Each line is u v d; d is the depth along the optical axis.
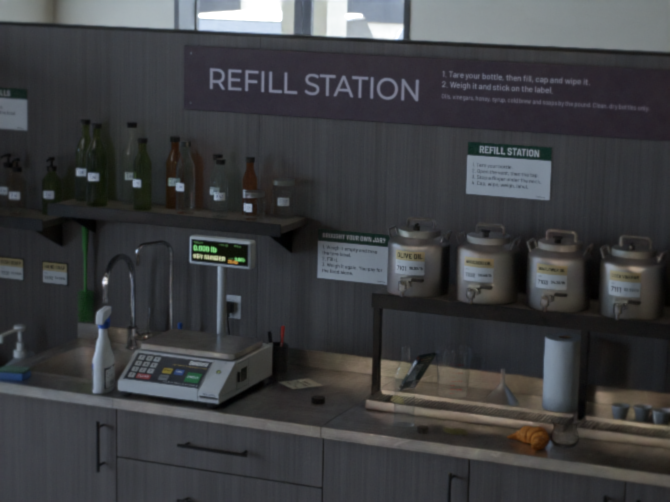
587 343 5.257
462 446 5.038
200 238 5.707
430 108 5.589
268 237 5.909
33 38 6.145
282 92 5.782
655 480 4.826
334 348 5.879
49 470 5.644
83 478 5.597
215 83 5.873
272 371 5.823
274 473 5.321
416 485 5.141
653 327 5.155
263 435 5.315
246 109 5.844
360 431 5.166
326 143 5.770
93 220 6.147
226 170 5.931
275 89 5.790
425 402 5.476
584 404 5.292
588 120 5.393
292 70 5.755
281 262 5.905
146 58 5.982
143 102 6.014
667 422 5.297
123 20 11.136
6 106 6.231
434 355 5.587
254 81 5.816
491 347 5.658
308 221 5.841
